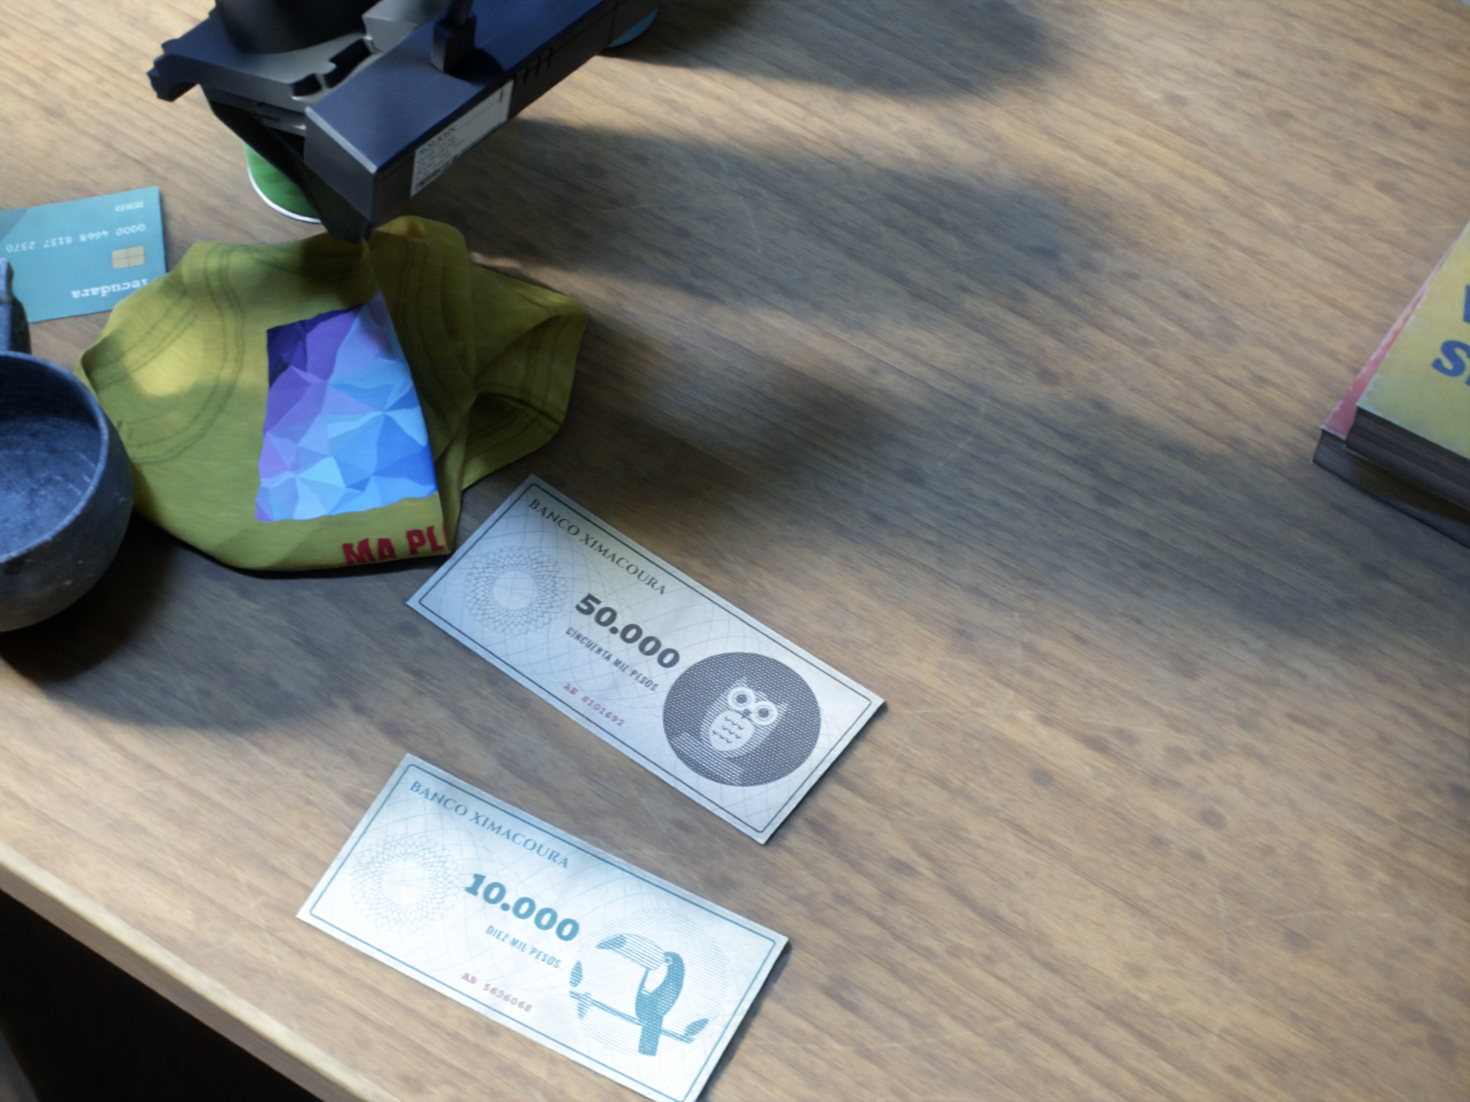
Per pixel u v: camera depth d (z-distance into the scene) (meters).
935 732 0.957
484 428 1.023
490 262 1.068
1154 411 1.030
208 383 1.016
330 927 0.916
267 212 1.082
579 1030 0.897
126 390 1.026
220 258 0.999
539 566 0.992
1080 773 0.948
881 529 1.002
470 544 0.996
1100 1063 0.891
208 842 0.934
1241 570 0.992
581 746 0.954
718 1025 0.896
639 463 1.018
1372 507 1.007
